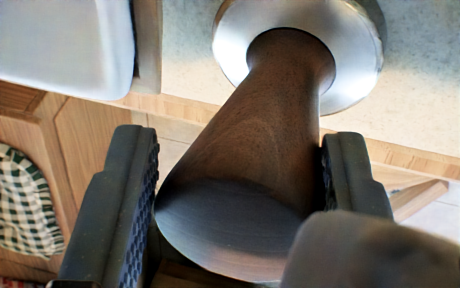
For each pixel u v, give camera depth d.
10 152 1.132
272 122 0.157
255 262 0.156
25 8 0.198
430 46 0.202
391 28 0.201
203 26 0.221
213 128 0.159
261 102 0.164
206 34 0.224
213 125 0.161
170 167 1.789
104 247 0.124
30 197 1.200
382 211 0.135
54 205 1.241
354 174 0.146
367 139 0.240
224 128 0.156
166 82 0.247
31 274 1.501
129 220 0.132
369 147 0.241
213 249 0.156
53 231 1.296
